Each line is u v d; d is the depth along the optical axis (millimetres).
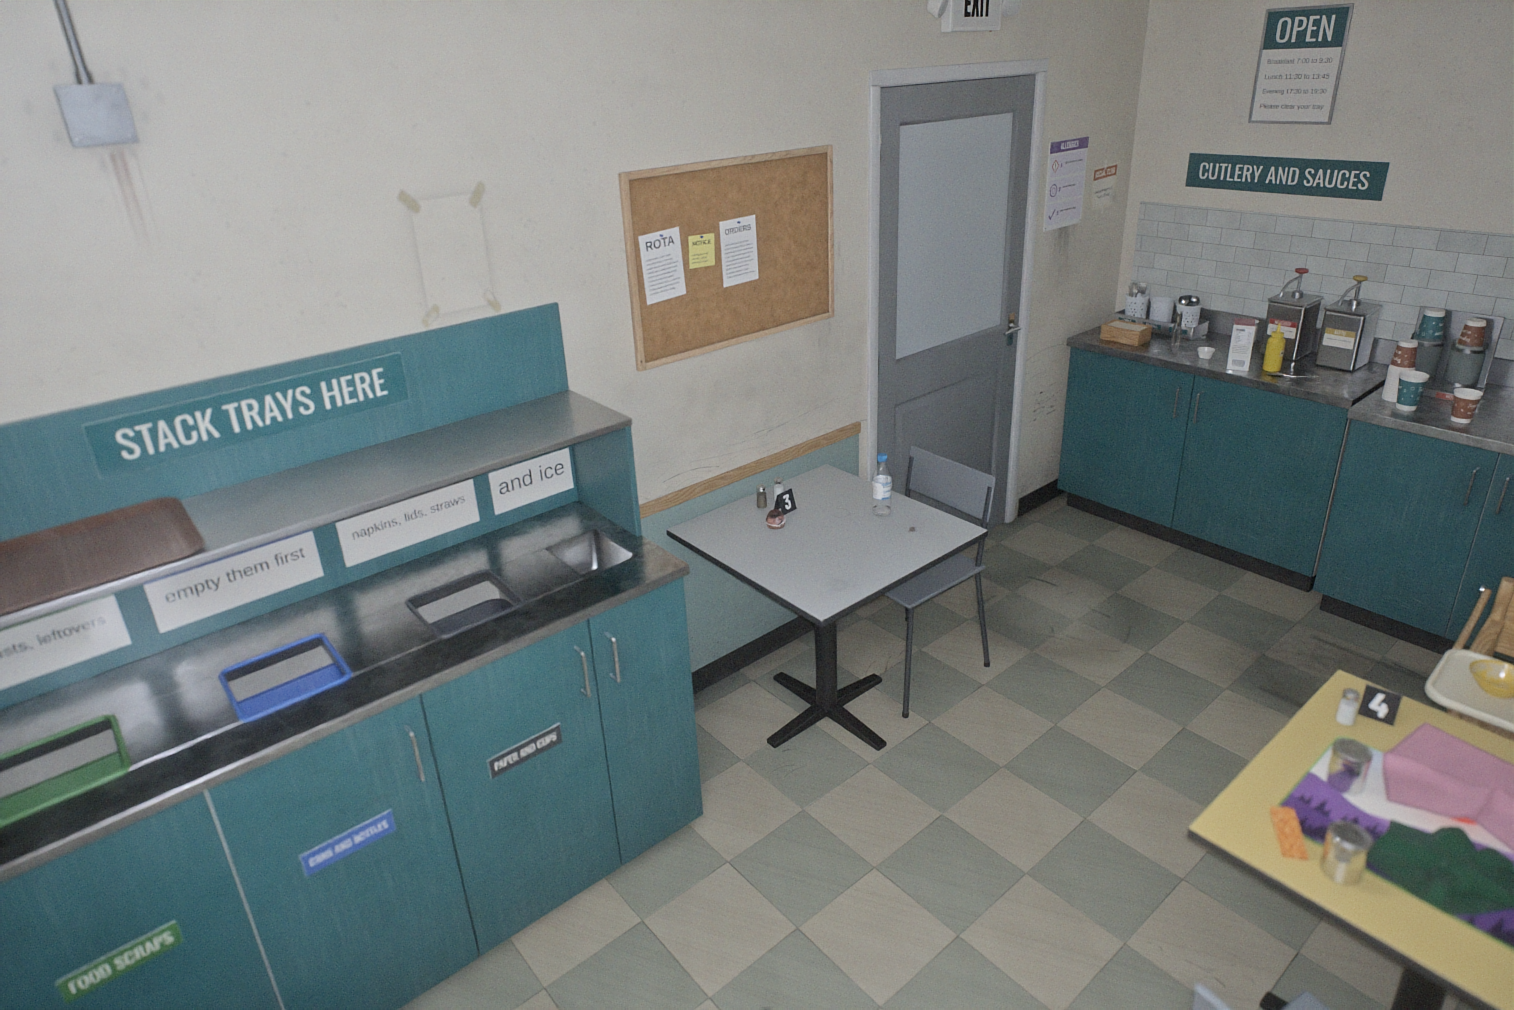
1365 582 3557
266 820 1929
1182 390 4012
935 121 3498
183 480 2142
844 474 3446
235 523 2020
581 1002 2355
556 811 2446
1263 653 3547
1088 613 3846
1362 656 3502
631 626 2437
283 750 1895
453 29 2275
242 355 2172
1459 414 3234
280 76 2065
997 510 4522
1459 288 3575
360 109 2190
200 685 2083
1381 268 3755
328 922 2092
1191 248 4322
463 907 2333
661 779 2674
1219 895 2563
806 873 2697
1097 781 2977
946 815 2875
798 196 3122
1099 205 4352
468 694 2167
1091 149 4187
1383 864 1739
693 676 3457
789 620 3718
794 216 3135
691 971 2422
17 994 1710
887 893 2620
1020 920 2519
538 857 2450
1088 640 3675
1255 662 3498
